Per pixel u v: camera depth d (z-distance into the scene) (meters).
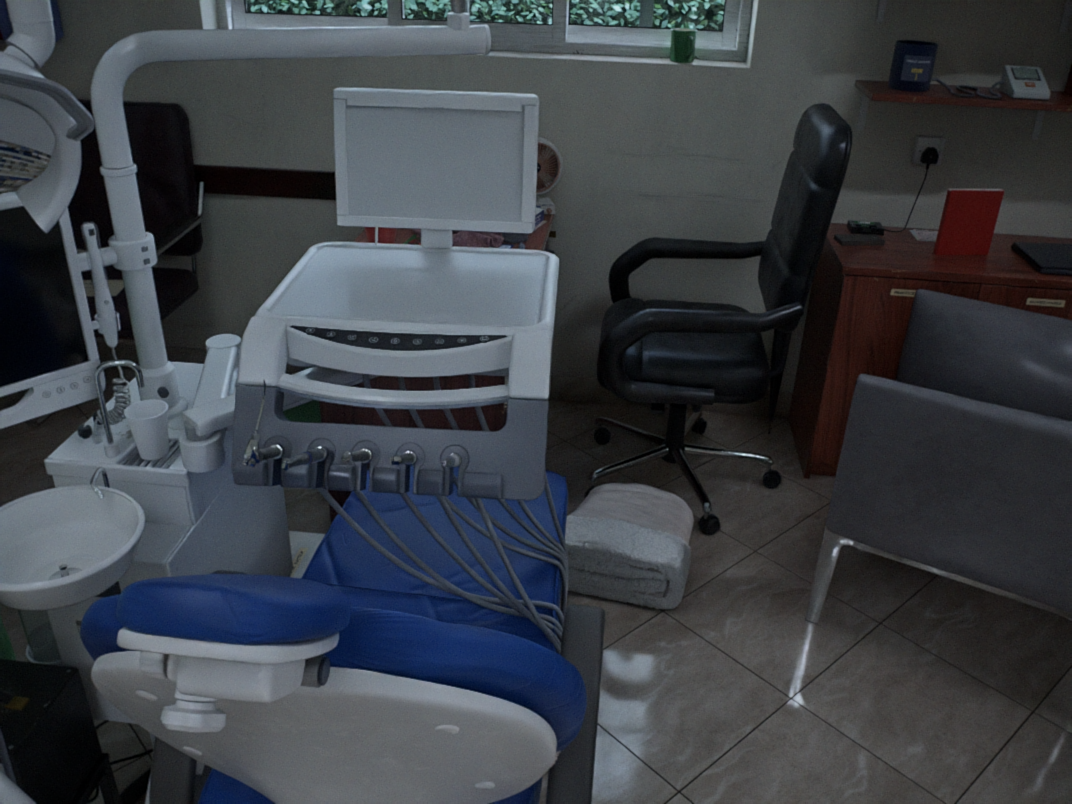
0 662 1.589
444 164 1.692
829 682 2.233
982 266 2.710
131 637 0.745
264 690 0.770
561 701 1.051
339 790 1.172
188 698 0.842
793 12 2.785
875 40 2.795
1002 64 2.785
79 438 1.606
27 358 1.422
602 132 3.017
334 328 1.446
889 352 2.786
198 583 0.743
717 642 2.348
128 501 1.437
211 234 3.340
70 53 3.087
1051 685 2.238
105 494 1.456
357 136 1.683
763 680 2.234
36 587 1.244
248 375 1.414
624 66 2.913
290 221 3.283
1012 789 1.963
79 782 1.612
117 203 1.496
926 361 2.581
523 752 1.078
